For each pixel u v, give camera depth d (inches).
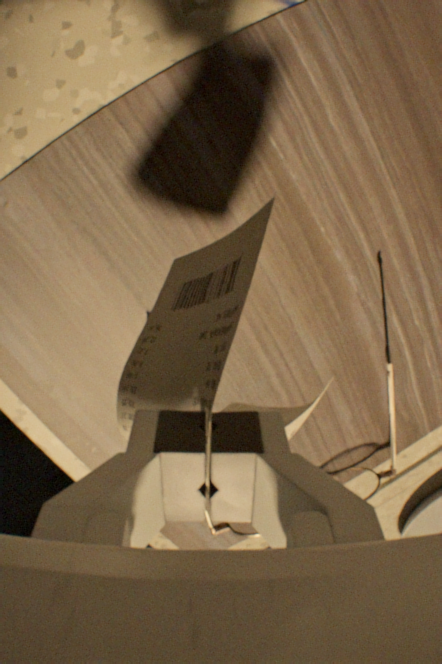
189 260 6.02
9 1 5.80
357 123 7.71
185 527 11.53
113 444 9.94
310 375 9.99
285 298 9.06
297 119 7.53
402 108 7.67
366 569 2.01
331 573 2.00
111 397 9.39
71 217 7.66
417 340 10.11
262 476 3.42
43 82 6.59
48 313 8.36
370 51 7.10
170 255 8.29
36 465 54.03
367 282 9.21
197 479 3.55
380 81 7.39
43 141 7.04
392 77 7.37
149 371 5.48
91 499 2.89
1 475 53.92
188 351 5.02
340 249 8.79
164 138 7.34
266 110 7.39
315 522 2.72
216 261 5.28
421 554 2.07
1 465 53.22
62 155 7.16
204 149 7.54
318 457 11.17
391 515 13.08
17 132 6.88
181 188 7.78
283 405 10.23
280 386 9.98
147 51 6.67
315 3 6.58
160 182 7.67
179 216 8.00
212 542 12.00
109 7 6.20
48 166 7.20
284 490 3.20
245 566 2.08
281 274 8.82
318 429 10.75
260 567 2.07
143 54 6.68
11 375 8.78
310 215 8.38
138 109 7.05
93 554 2.13
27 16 6.00
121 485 3.07
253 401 10.04
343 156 7.96
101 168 7.39
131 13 6.32
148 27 6.48
